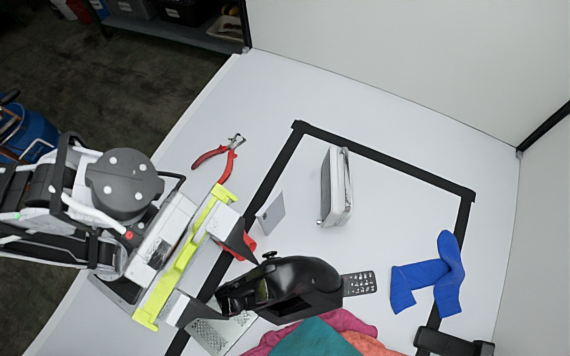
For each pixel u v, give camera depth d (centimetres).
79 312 59.3
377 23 70.4
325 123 83.9
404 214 71.5
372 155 79.1
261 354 54.8
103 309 60.0
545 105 63.4
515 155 79.1
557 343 40.5
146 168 24.7
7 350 127.2
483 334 57.1
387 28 70.3
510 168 77.0
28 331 131.1
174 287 30.1
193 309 29.6
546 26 49.3
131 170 23.7
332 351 52.9
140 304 27.4
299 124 83.8
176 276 30.1
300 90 89.7
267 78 92.2
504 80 64.7
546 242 53.0
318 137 81.8
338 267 65.9
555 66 54.6
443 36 64.2
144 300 27.8
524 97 65.2
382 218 71.1
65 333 56.9
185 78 215.0
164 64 223.7
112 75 221.5
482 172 76.5
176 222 24.7
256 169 77.5
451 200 72.9
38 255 36.3
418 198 73.3
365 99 88.0
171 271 30.0
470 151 79.7
